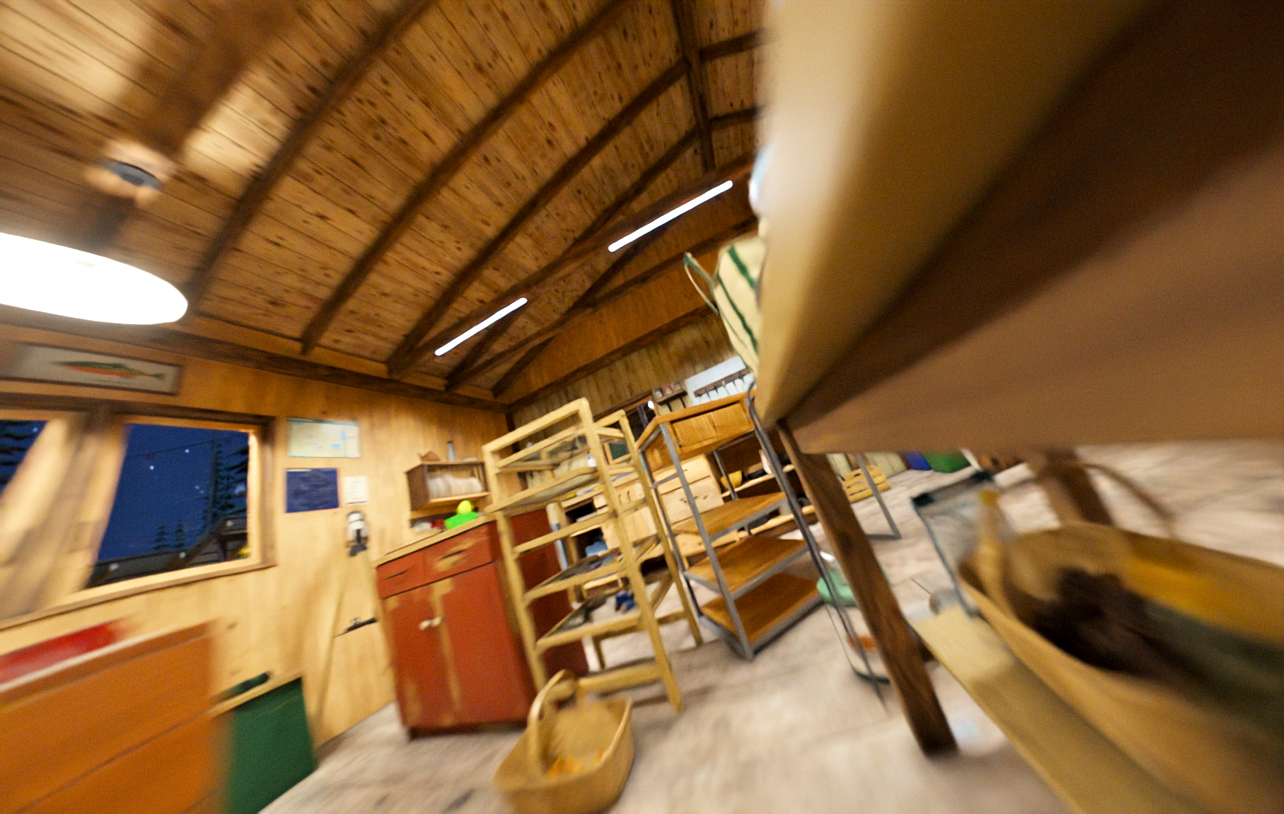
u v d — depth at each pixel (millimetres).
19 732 279
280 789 915
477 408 3310
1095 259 60
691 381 3210
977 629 460
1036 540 442
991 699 337
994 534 342
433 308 2470
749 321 544
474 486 2685
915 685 492
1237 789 168
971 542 505
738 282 548
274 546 1419
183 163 1092
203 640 379
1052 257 69
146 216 1111
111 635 457
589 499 2668
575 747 798
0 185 919
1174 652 249
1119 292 57
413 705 1095
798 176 75
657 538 1342
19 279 656
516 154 2084
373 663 1595
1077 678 236
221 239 1323
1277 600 219
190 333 1361
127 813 298
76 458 958
